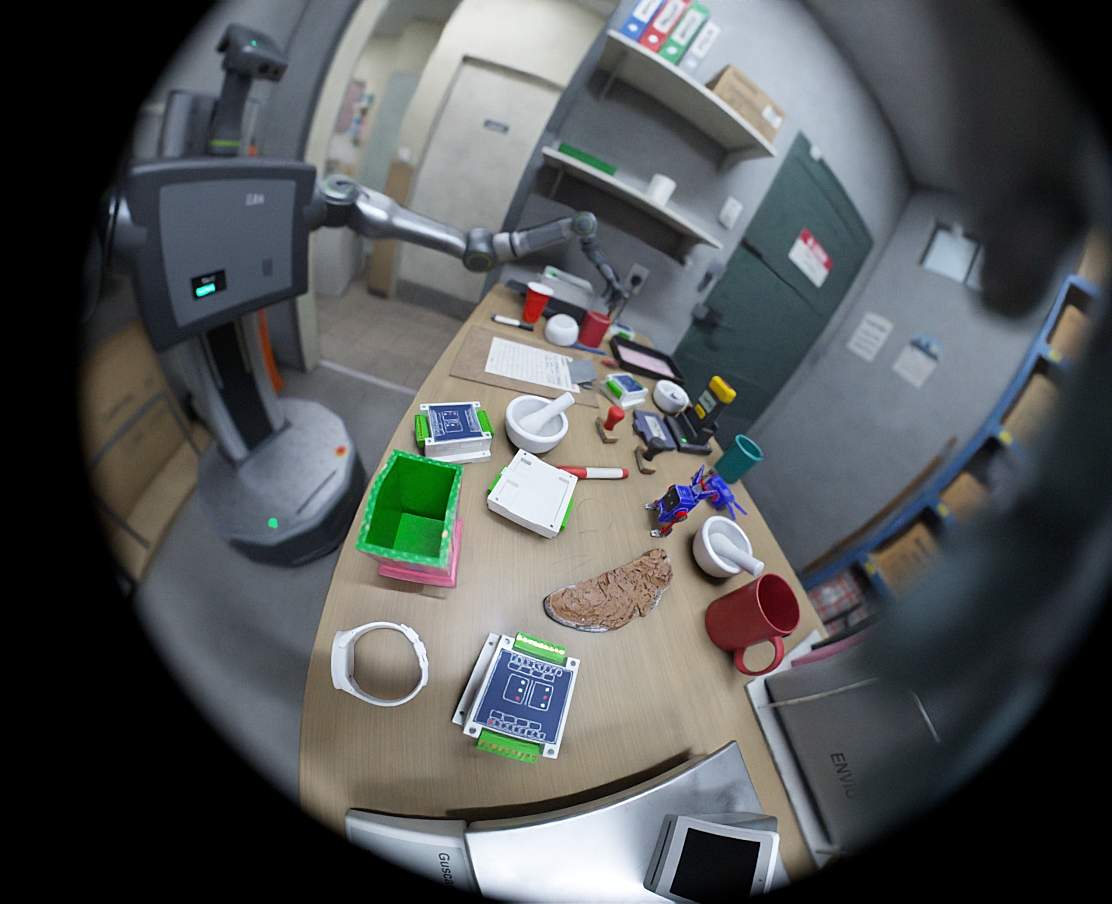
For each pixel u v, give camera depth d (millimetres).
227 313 174
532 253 919
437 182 1457
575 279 911
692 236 916
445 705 88
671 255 1034
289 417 510
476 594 188
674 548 342
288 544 305
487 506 278
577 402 547
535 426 382
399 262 1681
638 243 984
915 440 901
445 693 97
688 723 128
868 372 1255
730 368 1463
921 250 994
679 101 637
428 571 153
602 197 861
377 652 95
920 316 985
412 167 1295
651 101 683
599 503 363
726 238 1036
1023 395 318
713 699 155
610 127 721
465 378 440
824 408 1484
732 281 1163
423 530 200
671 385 741
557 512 287
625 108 687
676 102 650
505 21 851
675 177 862
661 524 374
